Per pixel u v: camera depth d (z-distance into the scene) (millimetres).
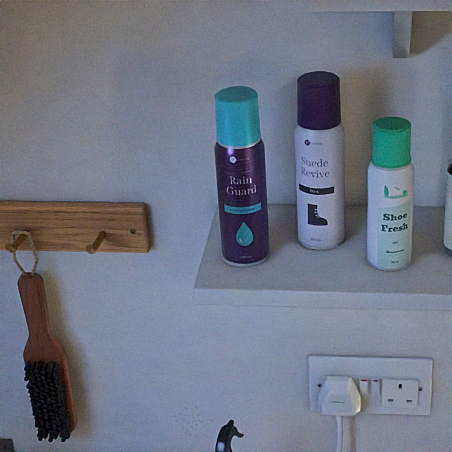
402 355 1279
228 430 1230
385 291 1036
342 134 1055
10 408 1405
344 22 1078
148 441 1403
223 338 1301
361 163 1156
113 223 1217
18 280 1249
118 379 1355
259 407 1349
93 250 1173
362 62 1097
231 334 1296
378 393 1299
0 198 1239
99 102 1159
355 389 1292
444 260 1076
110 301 1294
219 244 1127
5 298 1313
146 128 1168
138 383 1354
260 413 1353
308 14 1078
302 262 1088
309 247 1109
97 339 1327
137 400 1369
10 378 1378
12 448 1438
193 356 1321
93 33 1119
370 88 1110
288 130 1147
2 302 1317
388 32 1077
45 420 1347
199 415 1368
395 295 1033
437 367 1281
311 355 1292
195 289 1060
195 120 1155
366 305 1043
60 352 1299
